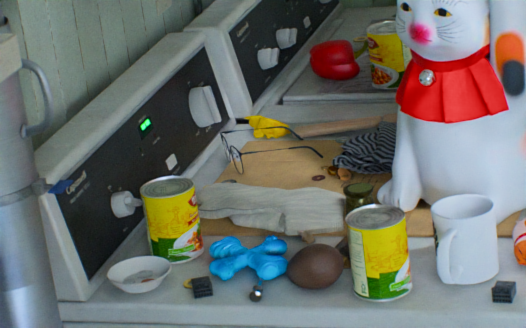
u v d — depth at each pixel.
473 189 2.106
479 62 2.053
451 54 2.065
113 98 2.303
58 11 2.315
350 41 2.973
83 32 2.400
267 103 2.724
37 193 1.878
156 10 2.692
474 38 2.036
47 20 2.278
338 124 2.521
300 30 2.968
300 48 2.948
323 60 2.714
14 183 1.856
